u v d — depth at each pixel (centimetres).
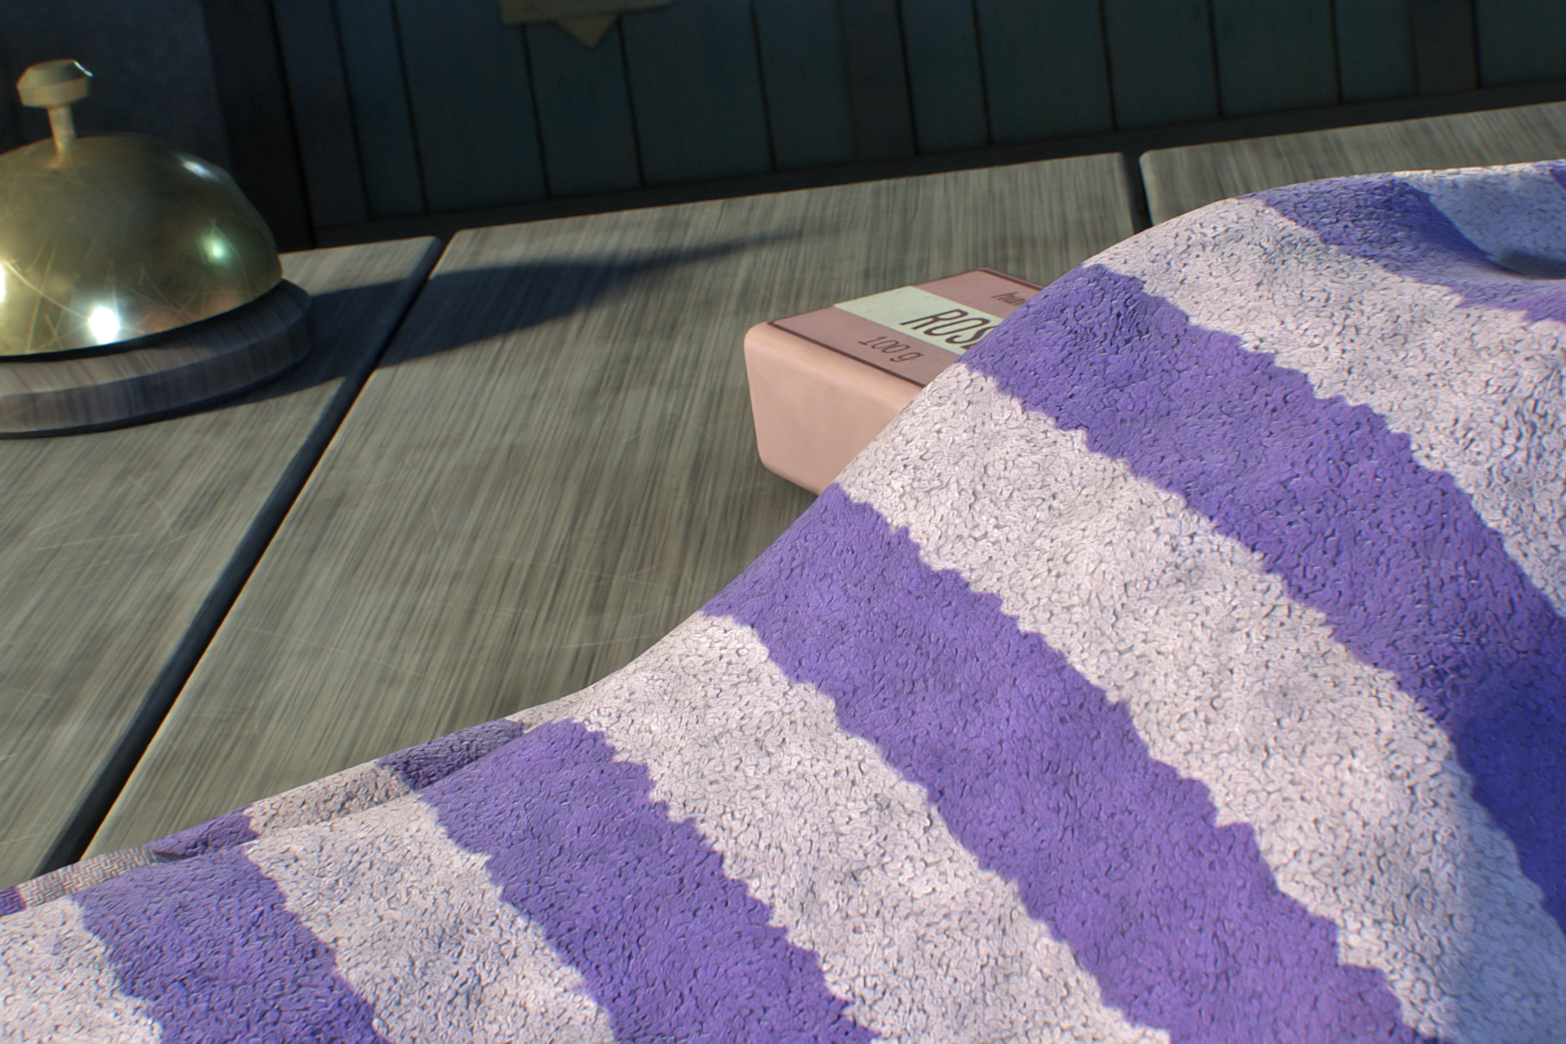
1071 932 38.4
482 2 365.9
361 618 58.8
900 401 56.9
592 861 42.2
